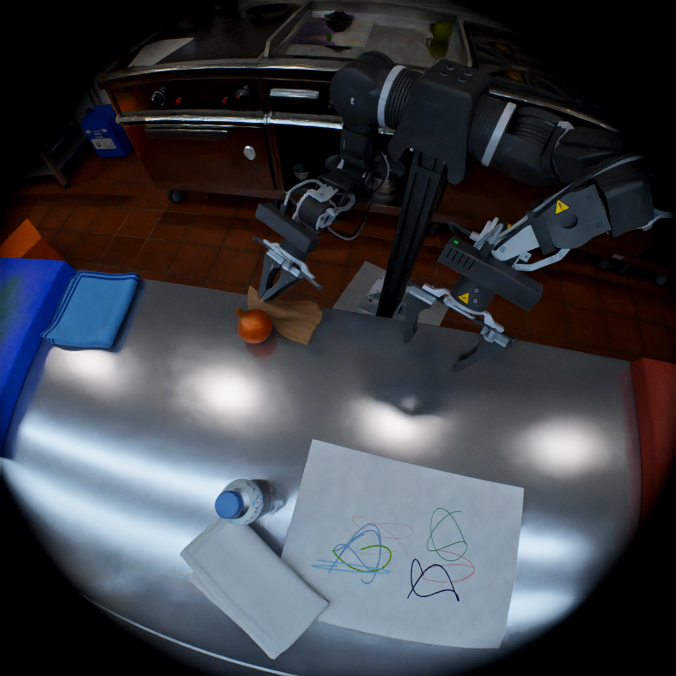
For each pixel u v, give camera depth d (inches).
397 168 68.89
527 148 16.43
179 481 22.40
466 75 16.71
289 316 26.47
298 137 69.60
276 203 73.02
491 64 48.83
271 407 24.78
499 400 25.02
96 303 27.87
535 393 25.24
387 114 19.43
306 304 28.48
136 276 28.96
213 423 24.23
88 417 24.22
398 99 18.45
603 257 68.86
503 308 66.25
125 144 86.74
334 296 67.32
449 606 19.04
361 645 18.10
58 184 85.15
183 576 19.73
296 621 17.87
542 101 40.41
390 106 18.88
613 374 25.87
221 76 45.63
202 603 19.04
